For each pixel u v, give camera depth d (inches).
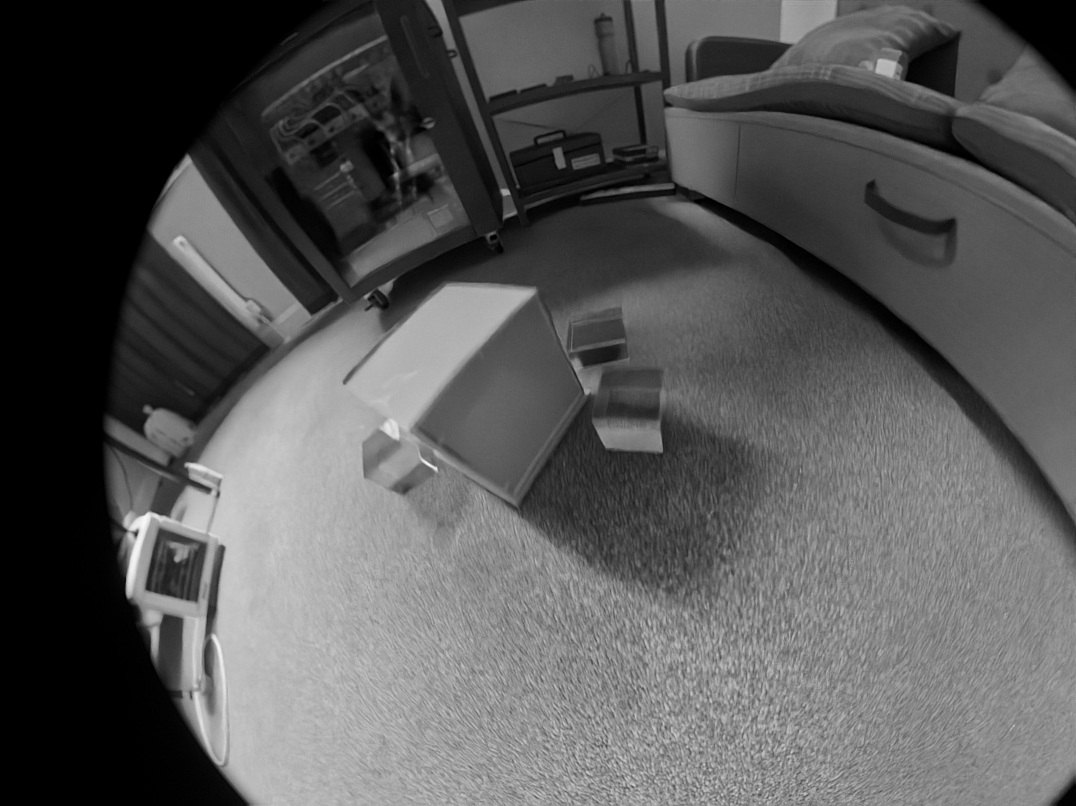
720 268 25.00
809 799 6.69
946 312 12.26
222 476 19.63
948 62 10.74
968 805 4.29
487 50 21.15
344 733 8.10
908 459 13.91
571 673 10.58
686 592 12.08
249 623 10.78
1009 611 8.67
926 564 10.99
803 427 15.69
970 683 7.60
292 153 12.49
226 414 28.59
